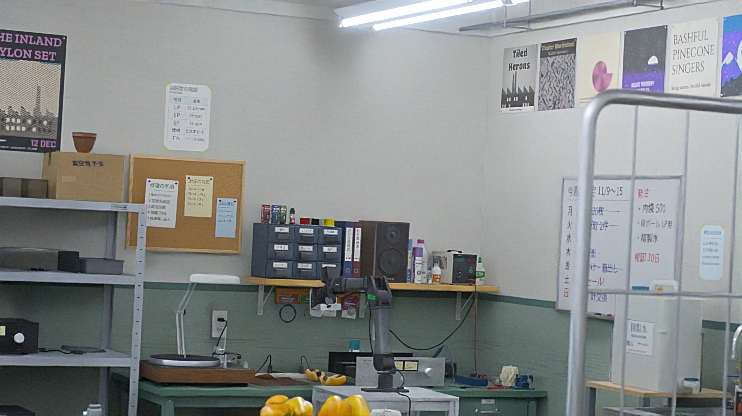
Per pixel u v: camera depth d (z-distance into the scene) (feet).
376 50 26.443
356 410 16.447
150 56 24.916
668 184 22.594
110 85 24.670
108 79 24.656
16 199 22.607
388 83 26.537
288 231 25.026
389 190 26.567
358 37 26.312
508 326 26.311
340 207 26.221
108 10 24.643
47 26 24.272
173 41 25.061
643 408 20.337
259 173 25.655
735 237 21.298
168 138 25.043
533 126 25.923
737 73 21.404
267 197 25.714
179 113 25.109
